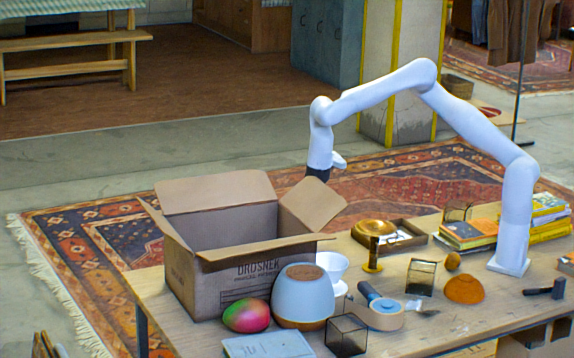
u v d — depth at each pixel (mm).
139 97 6804
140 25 9521
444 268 2569
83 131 5953
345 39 7113
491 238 2683
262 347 2055
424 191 5165
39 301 3724
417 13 5636
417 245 2704
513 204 2481
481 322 2272
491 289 2451
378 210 4863
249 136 6003
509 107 7026
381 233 2449
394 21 5602
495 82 7780
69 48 8358
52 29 9092
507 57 5936
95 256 4163
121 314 3660
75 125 6076
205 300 2202
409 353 2120
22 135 5826
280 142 5911
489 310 2335
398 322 2211
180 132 6023
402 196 5075
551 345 2608
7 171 5180
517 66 8456
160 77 7408
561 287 2391
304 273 2184
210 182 2471
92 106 6528
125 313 3670
